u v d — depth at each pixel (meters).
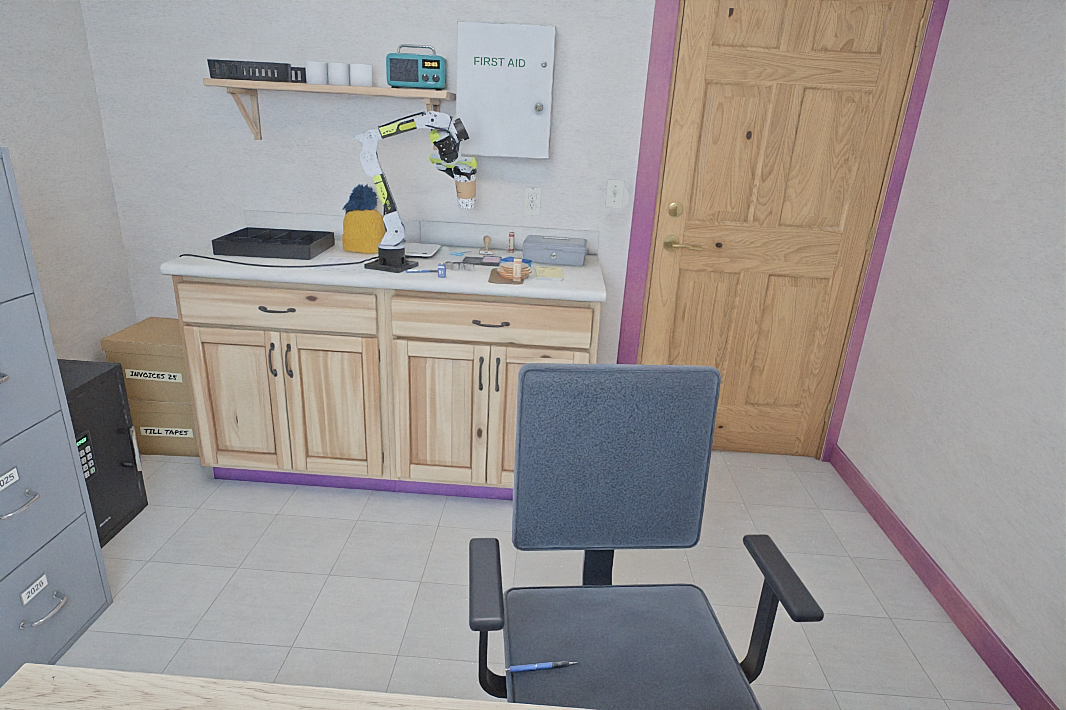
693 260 2.694
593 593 1.407
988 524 1.918
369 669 1.743
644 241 2.656
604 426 1.326
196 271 2.150
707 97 2.477
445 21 2.416
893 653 1.894
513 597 1.389
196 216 2.733
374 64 2.483
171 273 2.159
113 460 2.181
